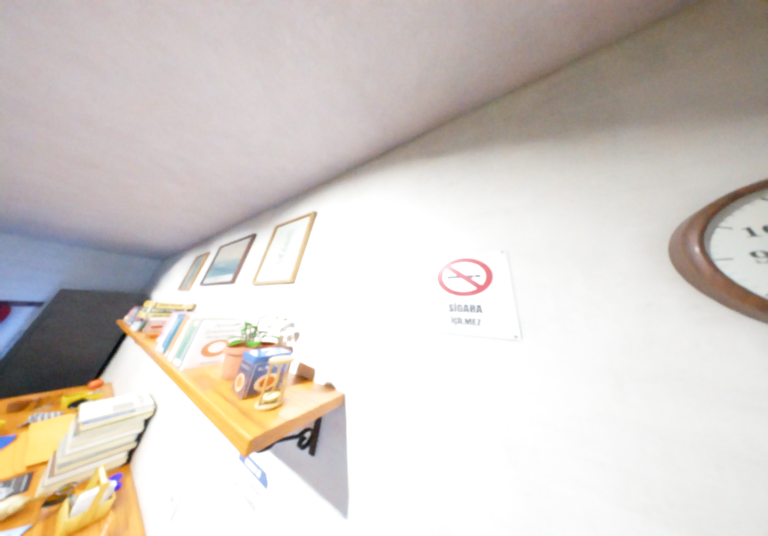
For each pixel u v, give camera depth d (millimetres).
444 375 374
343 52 522
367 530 340
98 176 1119
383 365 449
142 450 913
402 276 524
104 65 580
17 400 1304
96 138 850
